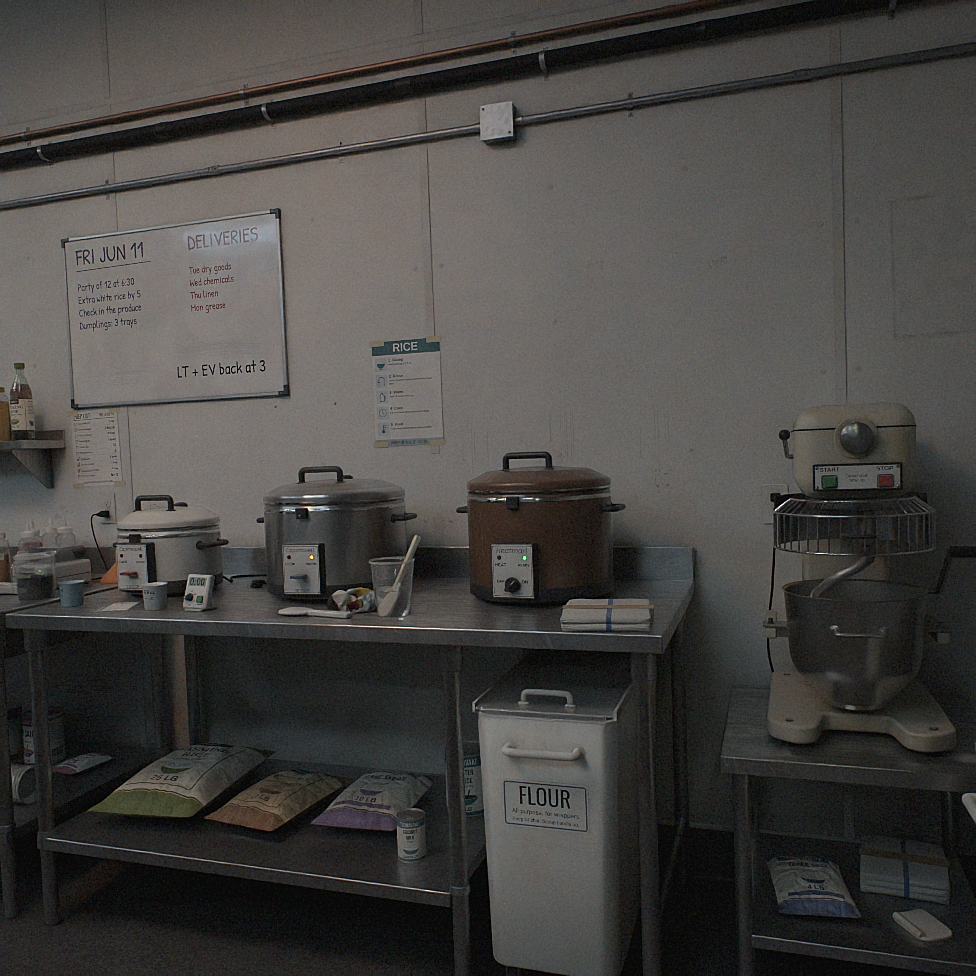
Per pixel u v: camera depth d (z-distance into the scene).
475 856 2.210
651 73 2.495
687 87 2.466
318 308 2.877
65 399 3.231
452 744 2.005
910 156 2.297
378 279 2.802
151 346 3.084
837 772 1.845
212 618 2.192
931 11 2.262
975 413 2.282
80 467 3.224
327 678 2.945
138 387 3.111
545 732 1.917
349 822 2.331
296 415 2.926
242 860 2.235
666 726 2.588
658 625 1.907
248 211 2.940
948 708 2.195
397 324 2.790
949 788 1.778
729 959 2.161
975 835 2.339
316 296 2.877
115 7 3.063
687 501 2.531
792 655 2.037
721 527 2.505
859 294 2.355
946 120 2.266
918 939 1.910
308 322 2.891
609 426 2.591
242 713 3.061
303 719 2.984
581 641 1.863
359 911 2.454
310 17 2.826
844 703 1.975
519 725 1.935
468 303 2.710
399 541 2.461
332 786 2.578
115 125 3.092
